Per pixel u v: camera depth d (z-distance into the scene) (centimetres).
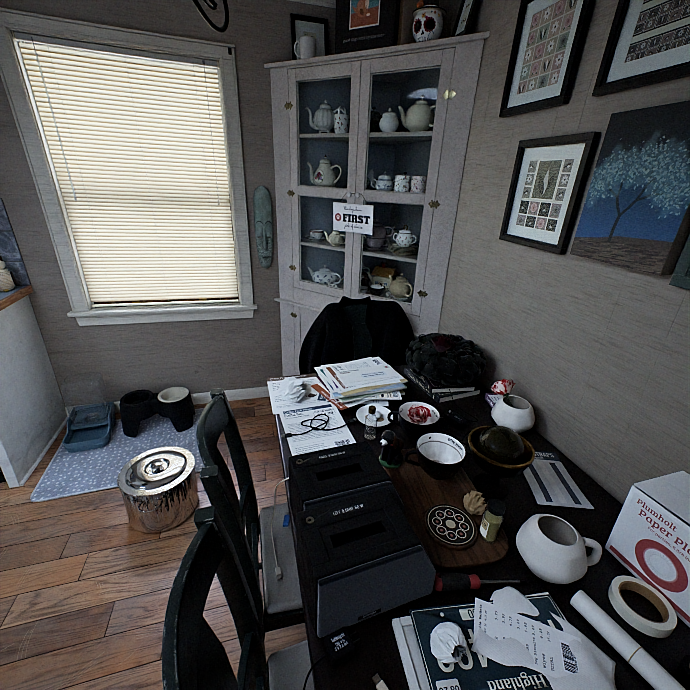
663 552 81.8
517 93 136.5
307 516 78.6
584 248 110.5
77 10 182.8
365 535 79.2
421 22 164.6
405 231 206.4
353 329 197.6
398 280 217.9
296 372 278.3
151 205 222.5
